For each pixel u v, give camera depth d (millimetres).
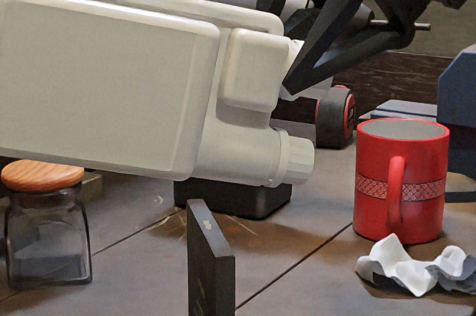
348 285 673
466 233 777
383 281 679
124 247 748
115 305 639
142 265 711
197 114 477
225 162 494
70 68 455
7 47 444
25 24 444
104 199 870
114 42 458
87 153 467
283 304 641
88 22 452
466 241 758
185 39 468
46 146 461
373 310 631
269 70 487
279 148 505
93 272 697
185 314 626
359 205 766
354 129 1176
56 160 466
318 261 718
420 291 657
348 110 1040
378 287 669
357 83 1157
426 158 730
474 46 848
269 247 749
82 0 455
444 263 658
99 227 795
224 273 387
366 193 754
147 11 466
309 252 738
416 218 743
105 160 471
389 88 1135
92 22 453
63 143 463
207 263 406
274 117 1236
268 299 650
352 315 623
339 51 487
